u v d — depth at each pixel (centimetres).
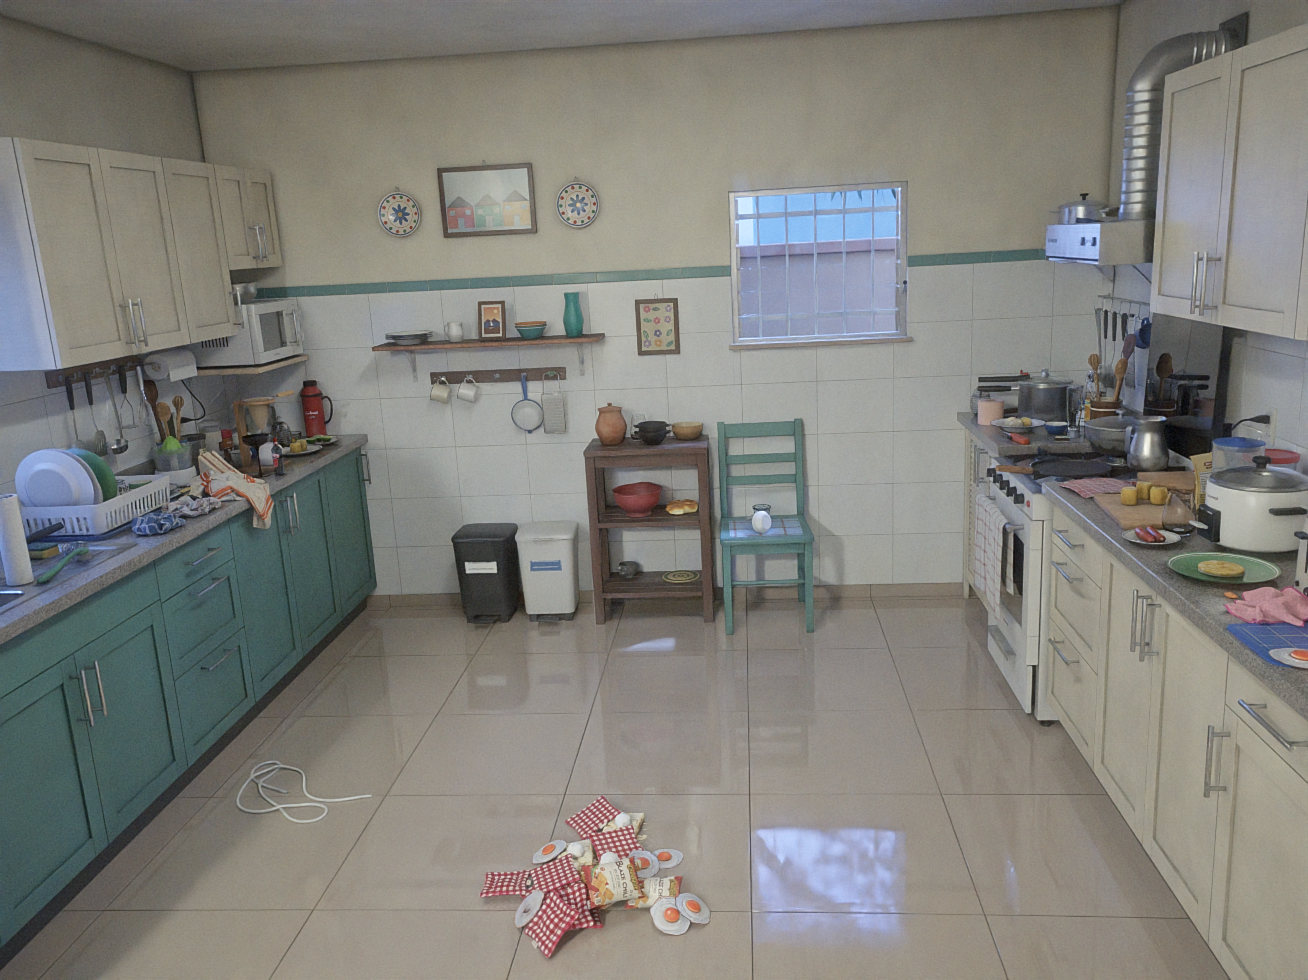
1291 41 246.4
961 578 509.7
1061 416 451.1
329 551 477.0
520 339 486.7
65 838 293.4
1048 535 357.7
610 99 472.3
